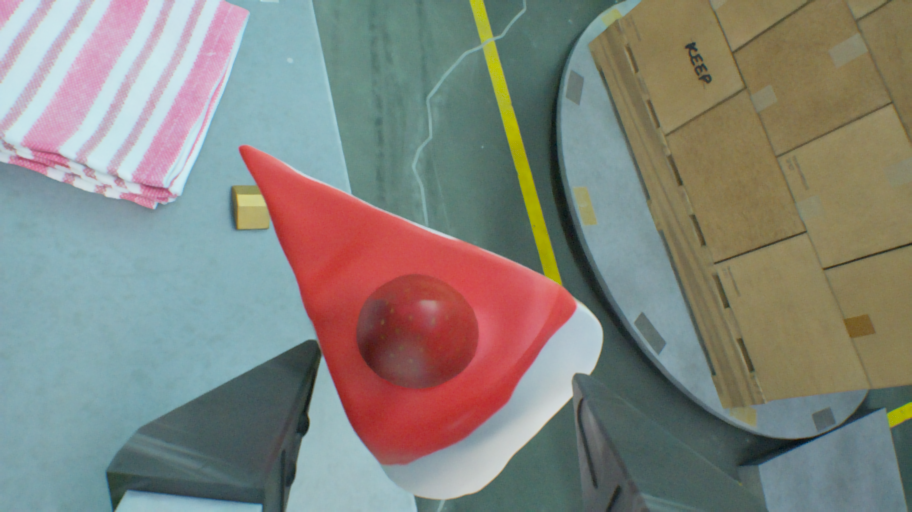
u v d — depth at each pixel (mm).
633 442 134
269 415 123
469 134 1750
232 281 403
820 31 1431
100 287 364
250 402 126
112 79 393
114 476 101
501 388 140
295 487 382
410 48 1741
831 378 1527
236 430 116
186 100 407
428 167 1642
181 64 418
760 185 1607
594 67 1996
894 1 1302
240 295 402
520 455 1507
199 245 399
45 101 369
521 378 145
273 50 472
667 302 1819
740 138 1633
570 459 1575
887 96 1339
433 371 115
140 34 412
